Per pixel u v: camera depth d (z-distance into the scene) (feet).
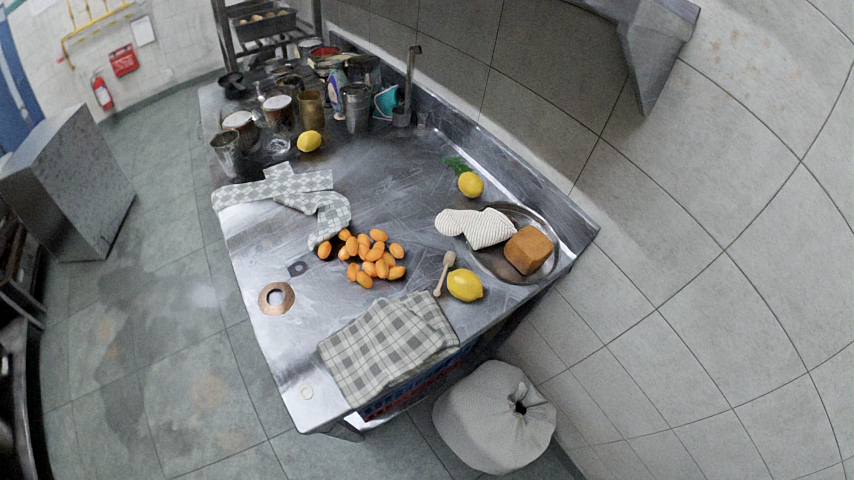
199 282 4.759
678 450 1.639
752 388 1.039
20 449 1.564
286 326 1.667
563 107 1.758
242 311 4.534
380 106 2.995
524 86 1.942
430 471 3.356
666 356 1.660
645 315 1.756
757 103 0.747
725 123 0.938
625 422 2.167
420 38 2.609
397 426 3.712
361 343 1.575
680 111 1.129
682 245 1.382
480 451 2.592
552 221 2.148
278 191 2.286
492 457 2.491
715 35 0.783
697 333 1.404
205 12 7.865
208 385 3.743
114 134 7.673
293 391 1.449
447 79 2.580
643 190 1.506
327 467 3.295
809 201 0.631
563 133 1.849
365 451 3.475
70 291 4.188
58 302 3.972
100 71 6.645
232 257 1.916
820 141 0.500
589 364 2.410
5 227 3.373
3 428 1.455
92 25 5.365
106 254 4.743
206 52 8.959
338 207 2.217
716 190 1.102
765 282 0.939
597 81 1.473
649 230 1.557
